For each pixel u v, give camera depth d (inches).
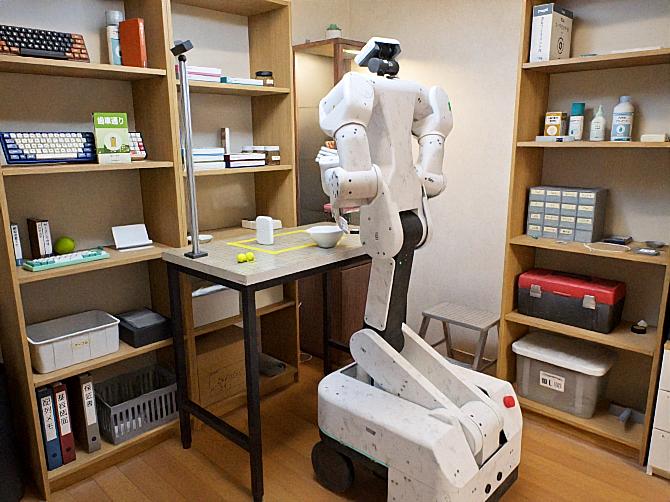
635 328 78.68
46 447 69.79
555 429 85.05
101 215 80.24
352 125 54.08
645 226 80.06
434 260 108.95
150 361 90.24
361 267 108.20
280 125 92.90
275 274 63.99
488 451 62.36
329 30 100.48
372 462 63.22
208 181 93.38
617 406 82.70
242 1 83.46
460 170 101.12
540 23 76.70
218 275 64.65
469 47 95.57
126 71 68.68
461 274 104.92
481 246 100.70
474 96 96.50
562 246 78.28
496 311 100.80
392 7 105.73
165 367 89.08
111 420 75.31
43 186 73.63
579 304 80.08
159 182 79.55
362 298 110.03
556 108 86.33
